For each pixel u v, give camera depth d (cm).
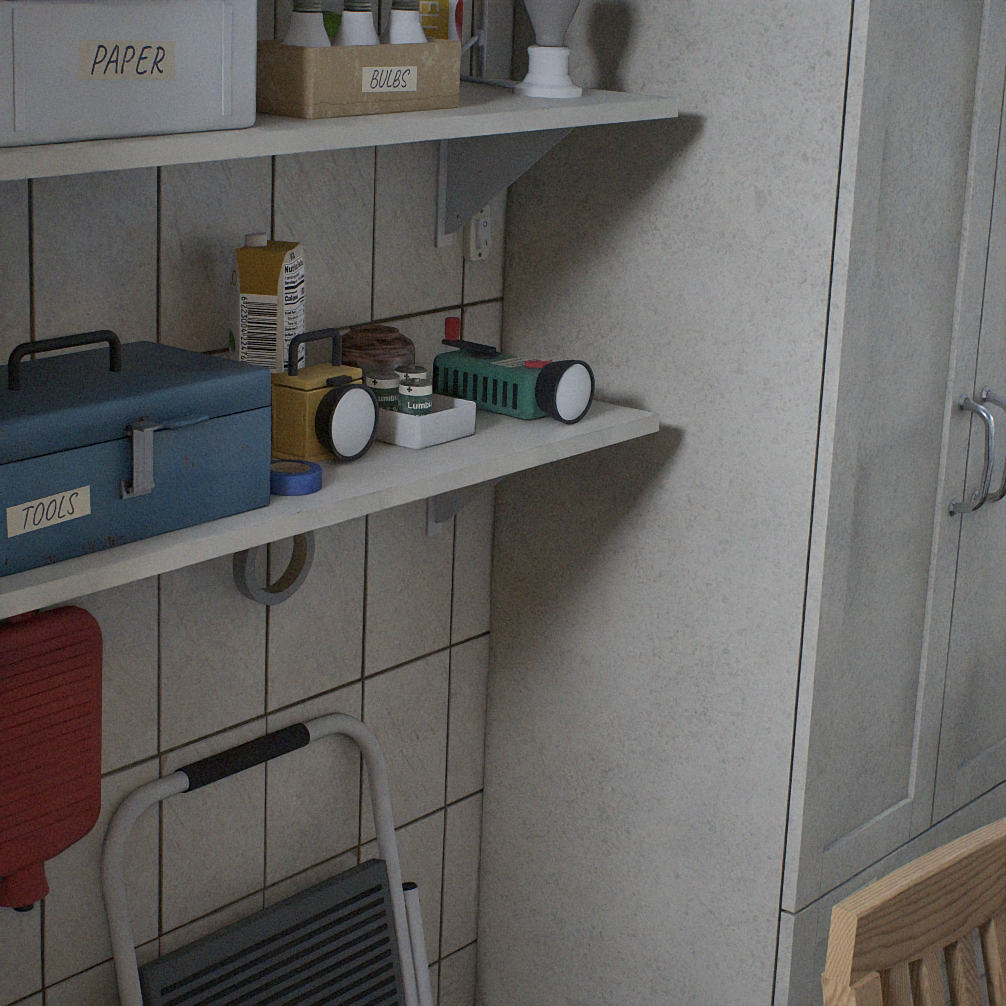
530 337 255.9
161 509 185.4
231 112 181.5
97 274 207.7
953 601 265.4
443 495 253.8
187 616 226.4
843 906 175.6
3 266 198.6
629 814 260.1
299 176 226.7
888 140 231.8
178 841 232.0
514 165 238.6
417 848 265.8
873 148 227.9
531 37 247.9
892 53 228.8
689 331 242.1
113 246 208.6
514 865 272.9
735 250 236.5
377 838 252.6
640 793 258.5
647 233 243.1
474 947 279.6
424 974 256.4
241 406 190.6
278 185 224.5
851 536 242.8
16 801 207.3
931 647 262.9
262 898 244.7
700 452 244.2
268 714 239.6
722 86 233.7
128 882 227.3
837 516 237.6
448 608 261.4
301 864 249.0
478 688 269.3
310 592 240.9
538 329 255.0
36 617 206.1
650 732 255.8
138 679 222.6
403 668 256.7
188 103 177.6
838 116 225.8
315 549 240.2
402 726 258.7
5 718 204.0
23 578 173.2
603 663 258.3
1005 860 191.9
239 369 191.7
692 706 251.4
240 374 190.1
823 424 234.0
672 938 259.5
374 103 198.9
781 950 250.3
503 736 270.1
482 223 249.0
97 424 177.8
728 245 236.9
